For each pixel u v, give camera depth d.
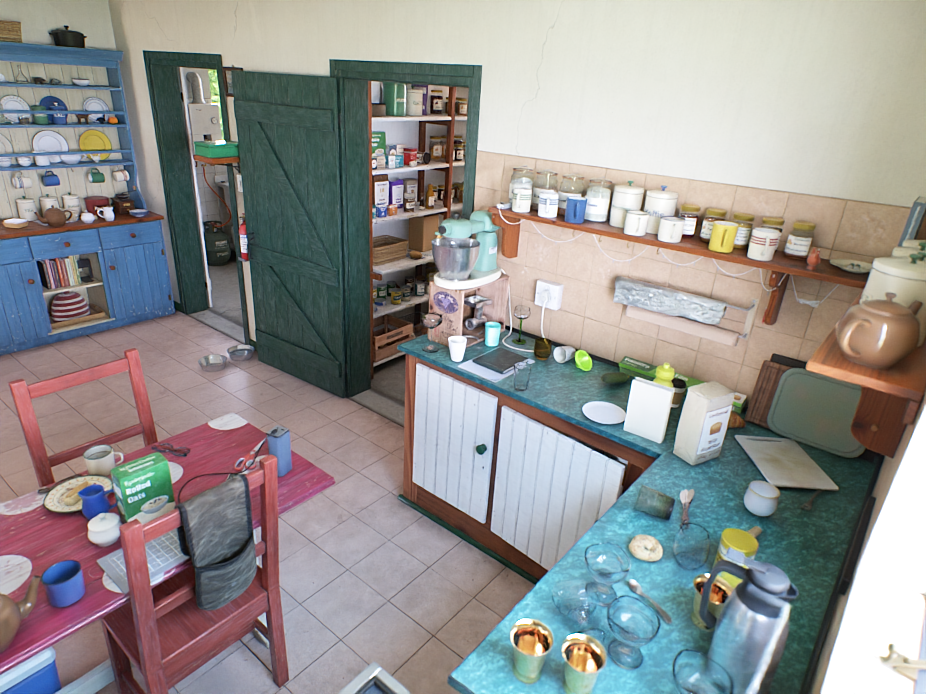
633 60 2.318
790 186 2.100
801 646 1.390
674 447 2.080
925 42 1.786
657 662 1.328
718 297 2.356
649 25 2.247
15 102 4.455
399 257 4.303
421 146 4.509
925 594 1.123
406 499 3.159
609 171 2.497
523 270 2.914
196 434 2.335
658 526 1.738
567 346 2.741
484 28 2.688
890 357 1.224
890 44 1.835
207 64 4.112
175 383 4.225
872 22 1.847
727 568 1.225
